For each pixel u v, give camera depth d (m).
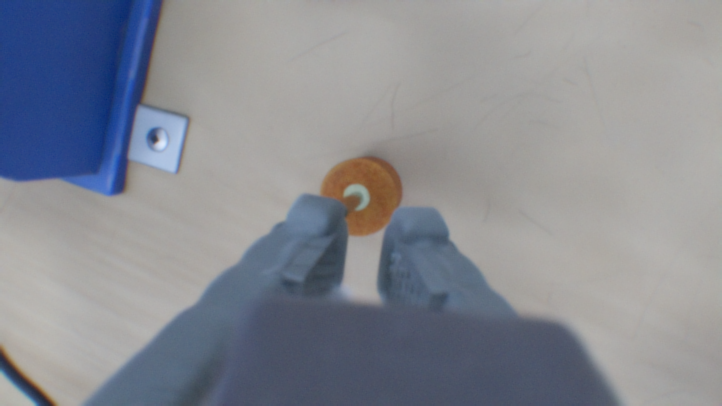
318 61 0.214
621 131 0.198
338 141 0.218
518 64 0.201
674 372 0.207
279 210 0.226
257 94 0.221
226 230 0.232
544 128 0.203
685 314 0.203
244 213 0.229
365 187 0.186
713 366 0.203
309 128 0.219
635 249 0.203
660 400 0.209
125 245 0.242
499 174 0.208
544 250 0.209
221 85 0.223
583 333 0.211
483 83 0.205
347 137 0.217
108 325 0.250
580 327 0.211
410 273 0.124
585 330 0.211
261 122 0.222
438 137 0.210
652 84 0.193
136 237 0.240
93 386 0.257
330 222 0.132
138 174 0.236
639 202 0.200
